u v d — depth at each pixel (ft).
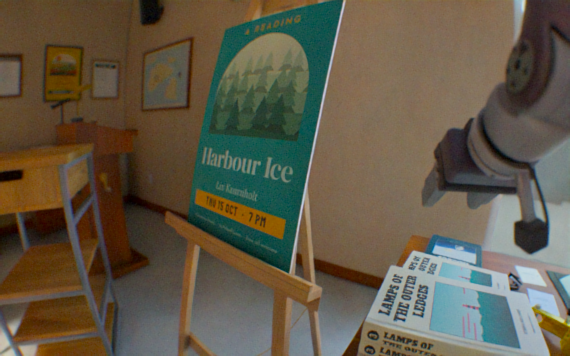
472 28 4.239
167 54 7.865
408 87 5.069
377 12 4.924
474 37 4.272
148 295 5.130
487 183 0.824
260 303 5.486
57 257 3.191
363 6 5.006
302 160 1.806
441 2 4.340
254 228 2.038
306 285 1.625
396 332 0.995
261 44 2.061
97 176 4.920
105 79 8.572
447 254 2.413
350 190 6.128
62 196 2.421
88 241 3.860
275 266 1.923
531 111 0.477
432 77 4.819
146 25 8.214
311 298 1.652
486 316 1.075
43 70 6.237
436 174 0.961
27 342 2.338
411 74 4.978
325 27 1.725
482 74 4.394
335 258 6.700
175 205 9.245
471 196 1.145
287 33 1.911
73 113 7.779
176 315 4.725
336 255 6.668
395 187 5.663
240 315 5.039
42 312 2.858
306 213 2.959
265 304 5.474
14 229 6.279
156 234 8.043
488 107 0.626
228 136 2.232
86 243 3.783
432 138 5.105
